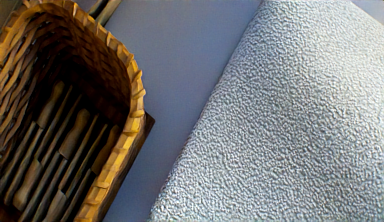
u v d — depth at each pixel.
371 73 0.553
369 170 0.526
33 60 0.647
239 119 0.569
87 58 0.648
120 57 0.579
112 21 0.683
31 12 0.612
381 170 0.523
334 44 0.562
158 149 0.644
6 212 0.659
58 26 0.638
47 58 0.662
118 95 0.655
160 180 0.637
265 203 0.554
